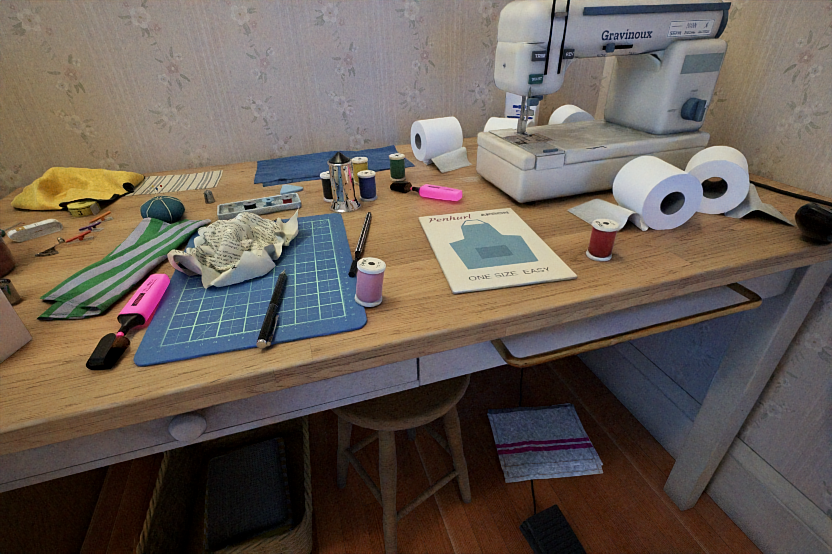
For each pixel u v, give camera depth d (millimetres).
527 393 1305
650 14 614
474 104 1065
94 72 812
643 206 575
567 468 1075
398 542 947
